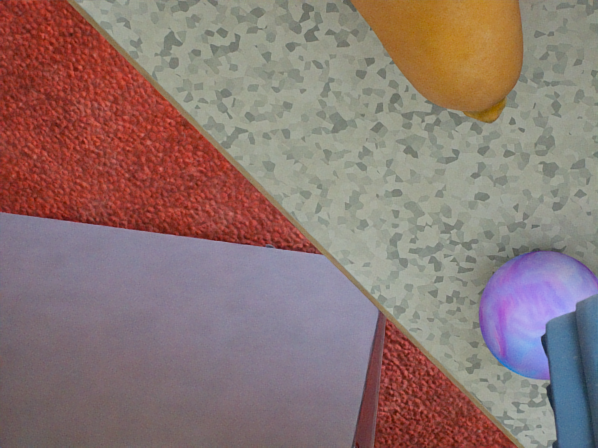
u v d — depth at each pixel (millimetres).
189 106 408
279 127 407
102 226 1348
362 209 419
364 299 1280
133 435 1126
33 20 1255
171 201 1343
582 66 383
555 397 125
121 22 396
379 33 348
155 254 1317
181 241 1336
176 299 1266
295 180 417
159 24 394
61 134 1318
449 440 1459
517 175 405
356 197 417
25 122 1317
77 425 1131
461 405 1431
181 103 408
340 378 1193
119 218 1363
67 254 1310
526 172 404
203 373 1189
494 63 352
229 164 1310
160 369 1190
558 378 127
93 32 1253
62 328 1226
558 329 134
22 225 1343
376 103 398
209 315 1250
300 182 417
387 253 426
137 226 1365
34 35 1263
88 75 1278
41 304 1250
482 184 408
